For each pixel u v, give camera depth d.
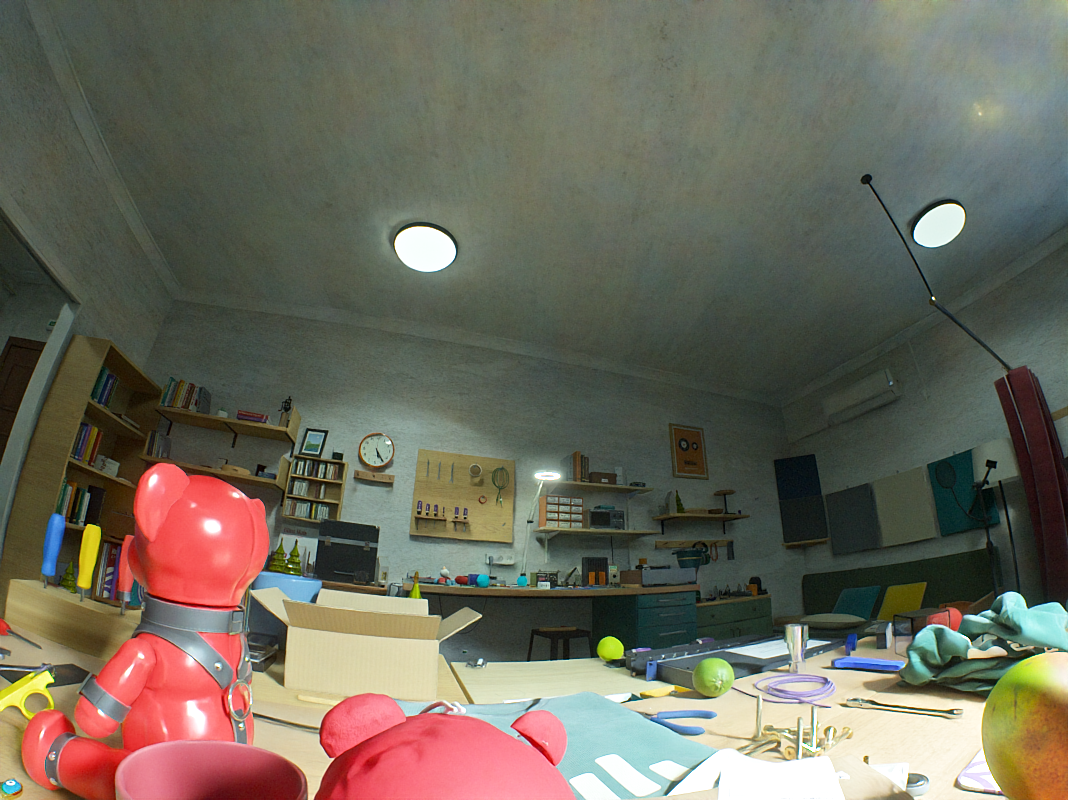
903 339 2.887
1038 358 1.730
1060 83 0.748
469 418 3.073
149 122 1.332
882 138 1.420
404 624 0.555
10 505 1.121
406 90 1.463
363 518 2.559
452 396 3.095
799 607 3.378
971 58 0.895
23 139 0.847
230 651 0.218
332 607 0.510
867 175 1.631
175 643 0.184
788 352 3.355
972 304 2.261
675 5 1.099
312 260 2.451
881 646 0.583
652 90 1.450
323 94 1.430
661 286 2.679
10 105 0.701
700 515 3.106
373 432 2.798
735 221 2.092
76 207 1.345
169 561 0.196
